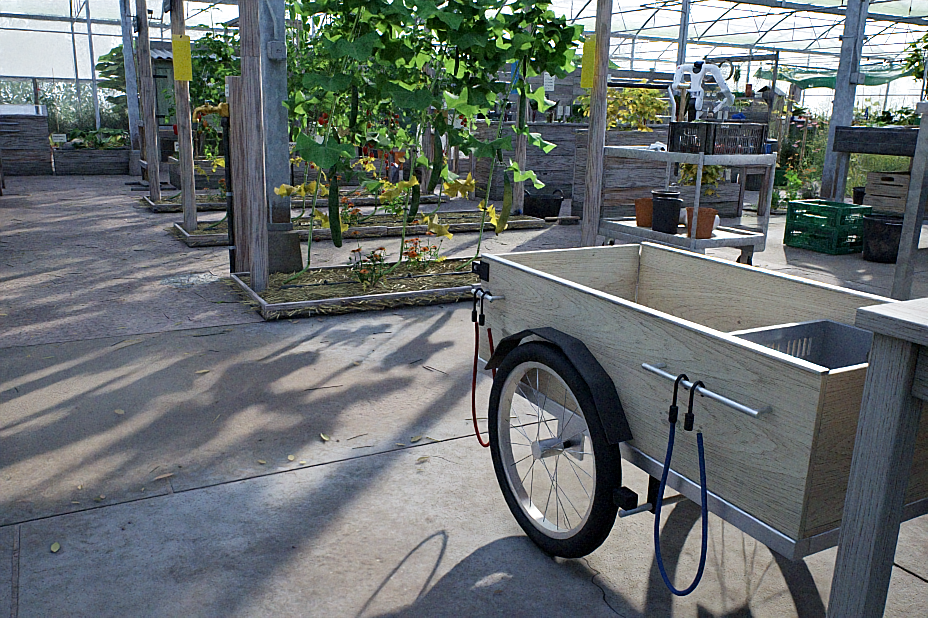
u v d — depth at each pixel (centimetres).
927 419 110.5
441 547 149.9
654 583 140.2
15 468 177.0
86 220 543.1
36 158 847.2
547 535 147.4
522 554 148.3
